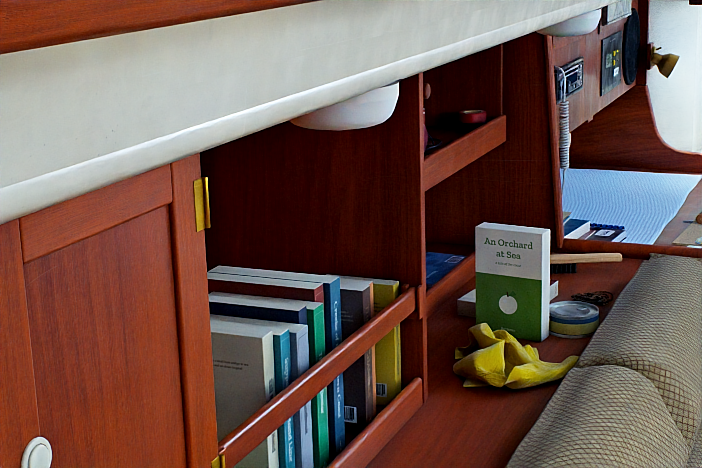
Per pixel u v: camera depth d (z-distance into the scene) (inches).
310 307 55.46
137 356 38.24
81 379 35.52
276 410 49.49
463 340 76.02
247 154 66.84
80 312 35.23
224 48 30.85
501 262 75.39
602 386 62.55
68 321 34.72
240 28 31.38
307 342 54.40
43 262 33.46
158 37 27.74
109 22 21.88
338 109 43.37
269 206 67.09
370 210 64.70
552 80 92.18
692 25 131.68
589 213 113.59
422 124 62.76
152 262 38.66
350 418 62.62
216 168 67.84
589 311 76.82
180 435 41.08
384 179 63.93
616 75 120.32
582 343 74.84
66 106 25.09
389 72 42.50
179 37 28.62
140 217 37.82
